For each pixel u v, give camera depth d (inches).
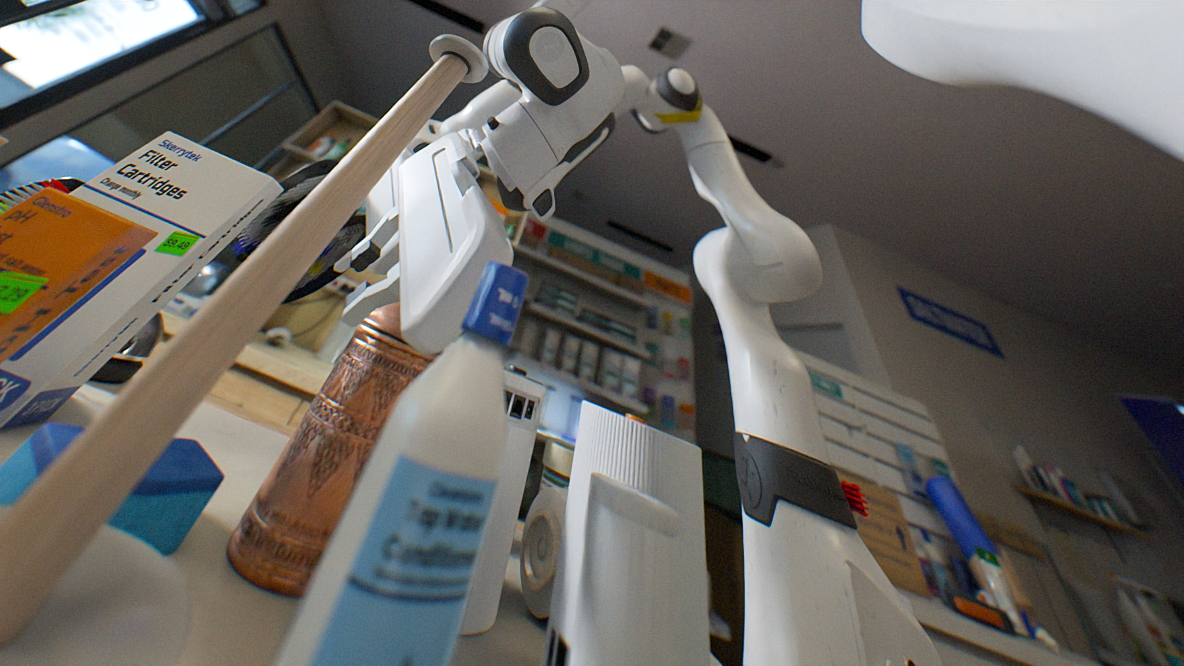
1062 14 4.22
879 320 100.66
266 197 13.73
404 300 7.89
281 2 102.44
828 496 12.37
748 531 12.54
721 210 21.28
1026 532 73.79
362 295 8.71
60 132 66.33
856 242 120.65
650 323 106.47
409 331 7.23
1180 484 96.34
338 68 143.11
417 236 9.53
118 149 78.56
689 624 6.87
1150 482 93.53
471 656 7.42
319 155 65.22
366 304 8.72
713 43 83.62
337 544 4.13
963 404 90.90
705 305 164.08
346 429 8.76
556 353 96.15
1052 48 4.36
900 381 89.36
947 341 103.81
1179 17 3.18
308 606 3.80
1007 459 83.96
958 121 79.16
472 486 4.78
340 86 150.02
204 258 11.93
